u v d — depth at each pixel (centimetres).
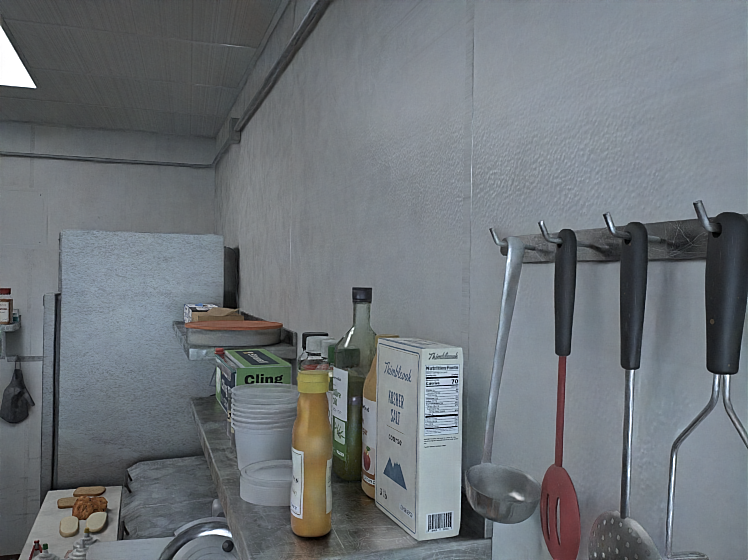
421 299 110.3
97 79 314.8
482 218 90.9
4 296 403.8
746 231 47.6
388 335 104.0
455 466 86.7
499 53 87.4
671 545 52.1
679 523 56.7
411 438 87.0
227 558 160.9
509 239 76.5
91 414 297.2
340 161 157.8
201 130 423.8
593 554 61.3
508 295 76.9
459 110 98.2
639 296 57.0
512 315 77.7
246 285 297.7
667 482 58.1
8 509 404.4
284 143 222.0
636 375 62.0
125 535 219.1
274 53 242.8
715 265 48.3
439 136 104.8
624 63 64.4
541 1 78.2
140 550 158.2
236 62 285.9
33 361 408.4
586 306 69.2
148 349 304.6
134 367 302.7
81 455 295.9
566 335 66.7
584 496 68.9
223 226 388.9
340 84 159.0
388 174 126.4
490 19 89.8
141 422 303.7
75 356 295.1
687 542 55.8
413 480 86.2
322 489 85.8
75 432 295.1
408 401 88.1
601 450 66.5
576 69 71.6
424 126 110.5
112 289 299.9
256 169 277.1
